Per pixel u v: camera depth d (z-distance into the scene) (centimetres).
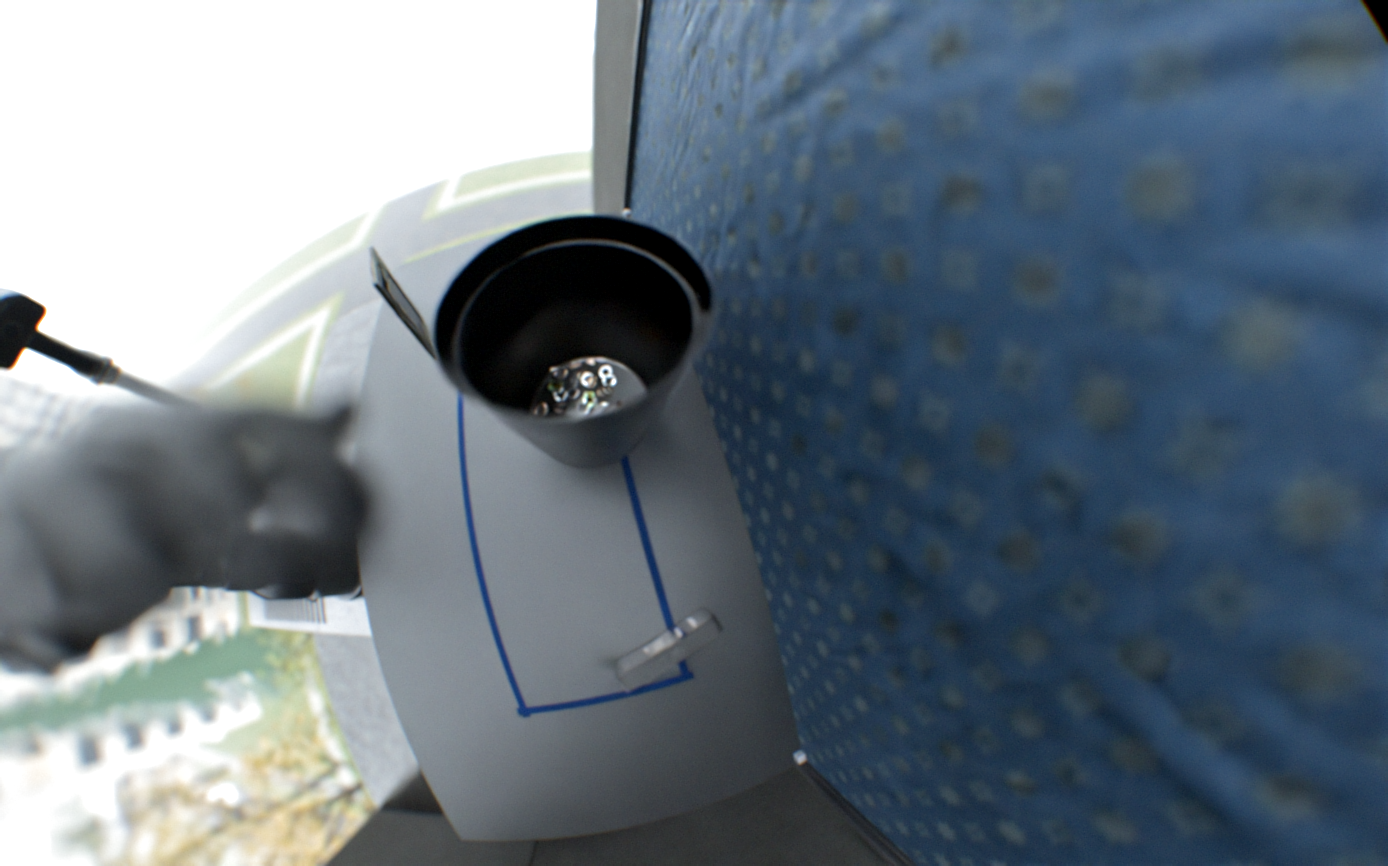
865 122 9.4
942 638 14.6
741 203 25.8
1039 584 7.9
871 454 21.0
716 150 25.0
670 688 40.1
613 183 86.1
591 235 30.5
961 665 12.5
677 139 31.3
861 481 22.7
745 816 30.8
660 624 42.9
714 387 48.7
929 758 13.1
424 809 61.6
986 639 10.9
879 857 13.8
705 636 36.4
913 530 17.6
